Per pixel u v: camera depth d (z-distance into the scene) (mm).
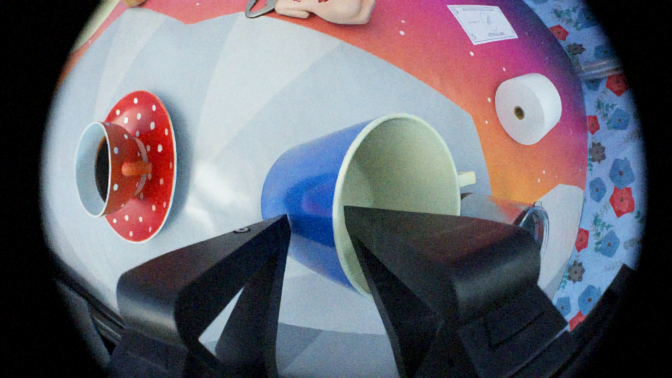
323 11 154
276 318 64
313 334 214
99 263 150
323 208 77
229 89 176
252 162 187
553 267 305
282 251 84
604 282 184
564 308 285
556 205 278
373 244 61
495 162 232
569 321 244
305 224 88
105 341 144
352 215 83
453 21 206
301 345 213
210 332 193
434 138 109
